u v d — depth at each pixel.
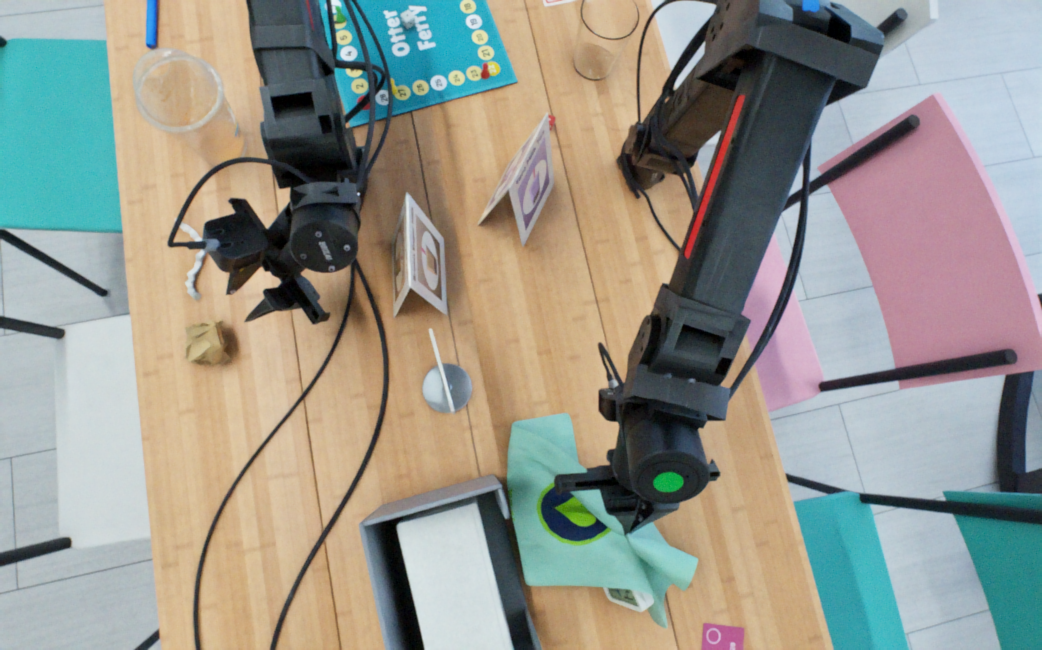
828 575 0.995
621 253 0.769
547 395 0.723
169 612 0.634
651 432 0.440
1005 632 0.827
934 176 0.806
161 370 0.684
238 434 0.678
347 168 0.542
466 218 0.758
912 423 1.548
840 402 1.540
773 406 1.045
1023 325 0.735
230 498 0.664
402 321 0.723
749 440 0.737
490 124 0.788
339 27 0.790
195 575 0.644
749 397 0.748
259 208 0.734
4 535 1.285
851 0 0.940
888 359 1.578
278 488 0.671
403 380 0.709
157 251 0.711
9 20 1.523
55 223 0.984
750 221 0.401
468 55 0.801
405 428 0.698
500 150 0.782
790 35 0.348
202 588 0.642
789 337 1.074
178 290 0.704
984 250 0.769
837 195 0.948
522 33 0.821
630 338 0.748
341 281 0.726
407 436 0.697
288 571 0.655
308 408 0.692
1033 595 0.787
